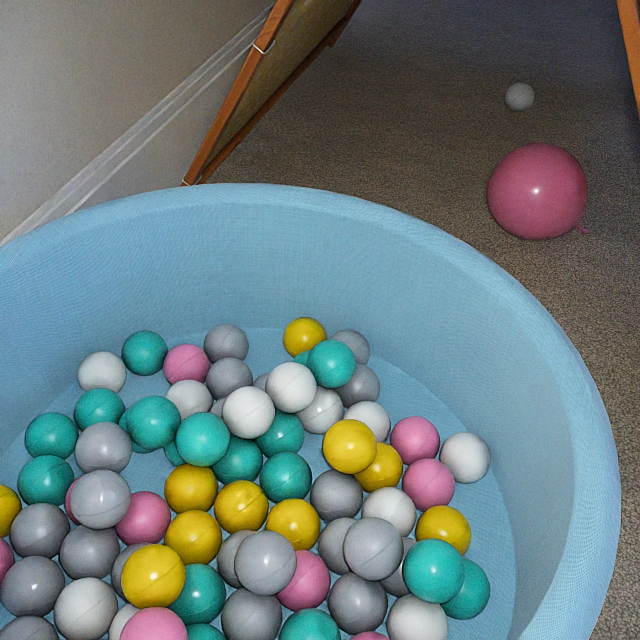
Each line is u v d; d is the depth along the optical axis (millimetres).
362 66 1916
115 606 815
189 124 1393
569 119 1755
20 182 1011
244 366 1053
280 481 917
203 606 804
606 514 666
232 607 798
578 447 731
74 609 786
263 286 1127
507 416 938
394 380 1125
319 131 1671
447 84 1861
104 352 1056
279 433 966
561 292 1304
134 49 1181
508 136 1687
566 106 1801
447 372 1052
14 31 920
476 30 2109
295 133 1661
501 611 870
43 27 967
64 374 1068
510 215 1323
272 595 818
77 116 1089
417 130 1691
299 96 1787
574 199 1295
